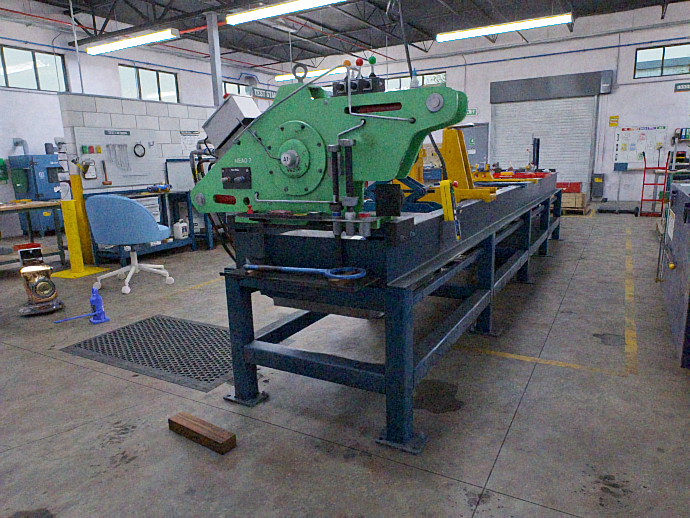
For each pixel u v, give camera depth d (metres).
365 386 2.248
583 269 5.380
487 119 13.333
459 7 10.697
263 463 2.132
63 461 2.195
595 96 11.879
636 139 11.715
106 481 2.046
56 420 2.552
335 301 2.504
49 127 9.857
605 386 2.720
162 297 4.821
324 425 2.419
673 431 2.269
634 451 2.130
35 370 3.189
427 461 2.108
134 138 6.939
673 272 3.436
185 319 4.099
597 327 3.621
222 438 2.225
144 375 3.059
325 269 2.051
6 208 5.738
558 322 3.754
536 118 12.694
